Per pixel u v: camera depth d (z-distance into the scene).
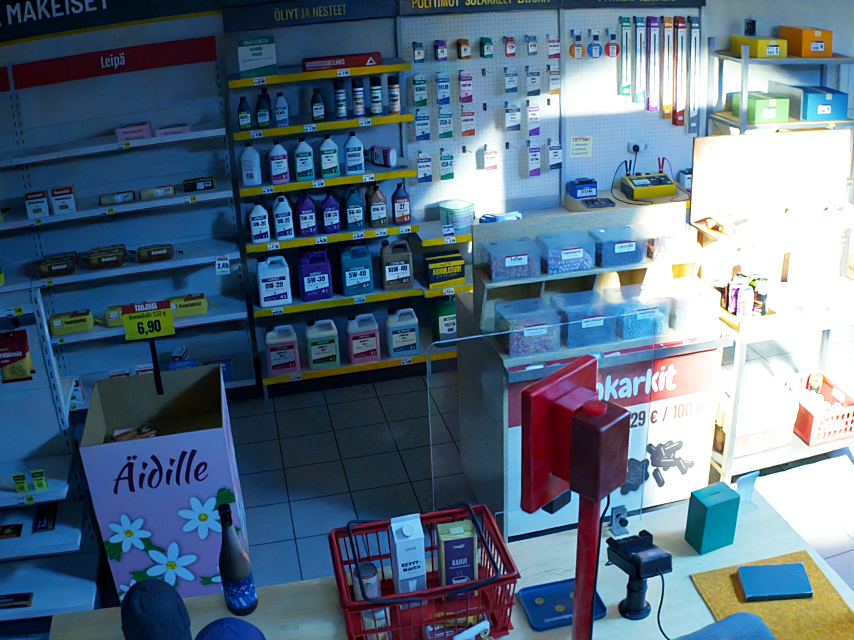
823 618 1.912
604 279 3.767
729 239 3.631
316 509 4.092
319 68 4.561
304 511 4.080
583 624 1.669
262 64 4.489
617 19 5.138
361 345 5.124
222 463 3.283
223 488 3.323
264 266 4.911
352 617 1.931
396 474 4.335
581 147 5.392
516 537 3.715
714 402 3.663
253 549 3.825
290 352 5.040
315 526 3.969
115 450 3.163
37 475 3.135
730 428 3.725
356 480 4.303
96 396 3.586
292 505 4.128
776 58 5.018
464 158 5.252
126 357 5.221
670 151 5.539
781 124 5.190
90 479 3.182
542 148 5.339
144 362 5.260
